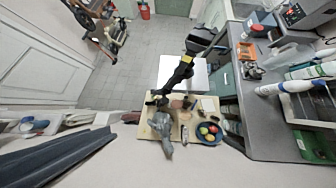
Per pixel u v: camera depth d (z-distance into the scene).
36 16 0.799
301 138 0.434
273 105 0.514
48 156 0.266
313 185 0.301
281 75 0.594
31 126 0.502
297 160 0.422
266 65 0.616
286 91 0.406
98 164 0.320
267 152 0.426
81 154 0.322
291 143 0.447
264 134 0.454
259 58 0.635
